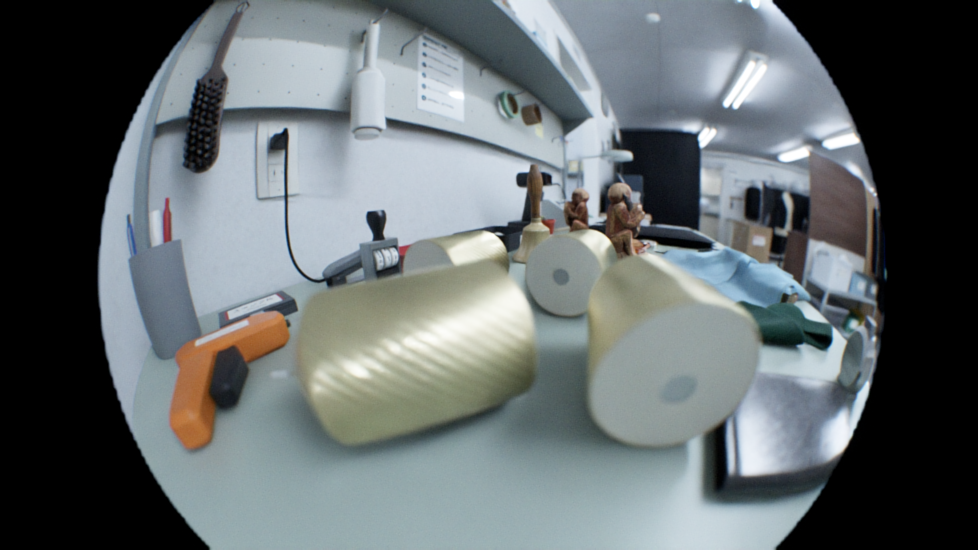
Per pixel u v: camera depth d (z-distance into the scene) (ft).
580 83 5.835
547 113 3.250
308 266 1.171
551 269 0.670
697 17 2.262
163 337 0.305
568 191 9.719
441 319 0.268
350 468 0.243
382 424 0.235
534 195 1.255
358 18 0.873
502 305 0.298
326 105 0.965
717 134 9.409
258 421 0.274
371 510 0.189
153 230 0.303
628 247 1.152
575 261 0.624
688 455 0.224
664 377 0.228
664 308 0.211
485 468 0.264
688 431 0.232
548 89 2.595
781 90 2.824
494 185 2.566
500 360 0.281
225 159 0.669
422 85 1.439
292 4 0.499
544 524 0.183
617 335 0.237
